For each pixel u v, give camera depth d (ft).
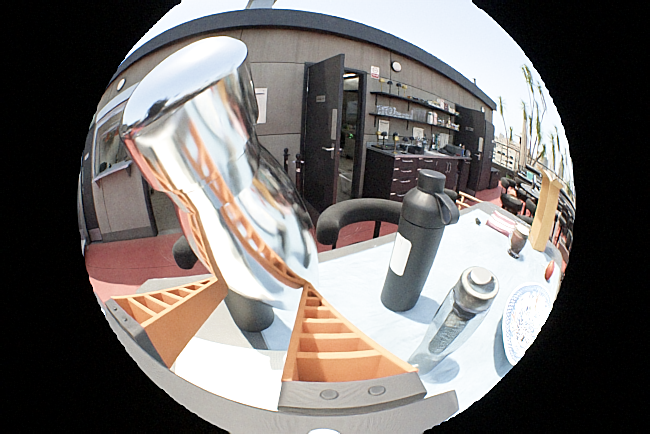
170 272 5.606
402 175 9.777
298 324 0.266
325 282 1.656
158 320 0.180
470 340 0.960
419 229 1.111
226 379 0.733
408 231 1.162
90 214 4.296
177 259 2.004
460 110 12.698
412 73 10.275
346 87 18.521
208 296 0.362
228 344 1.001
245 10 4.934
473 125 11.986
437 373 0.787
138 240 6.669
